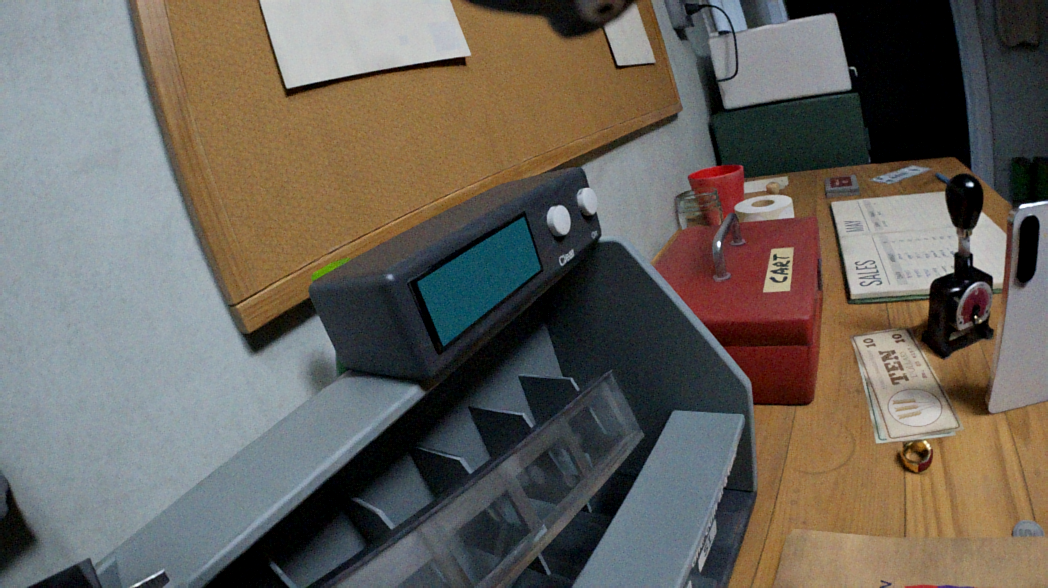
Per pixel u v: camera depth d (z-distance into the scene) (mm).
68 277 175
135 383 207
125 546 105
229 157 247
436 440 227
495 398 264
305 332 307
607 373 252
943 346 314
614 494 320
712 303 384
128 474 195
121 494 189
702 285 422
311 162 297
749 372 361
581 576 188
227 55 239
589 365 302
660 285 248
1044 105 1412
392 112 354
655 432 298
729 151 1142
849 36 3925
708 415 263
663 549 188
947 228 490
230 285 245
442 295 159
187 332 237
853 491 251
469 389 248
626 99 714
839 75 899
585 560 256
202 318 246
